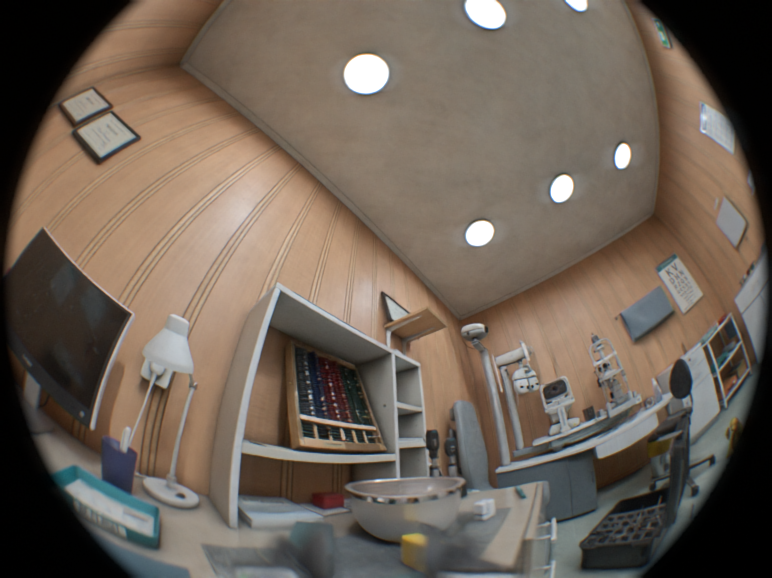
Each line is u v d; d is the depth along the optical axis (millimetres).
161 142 468
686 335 687
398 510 250
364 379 901
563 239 1921
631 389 1062
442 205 1713
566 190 1421
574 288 2041
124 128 264
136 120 318
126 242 335
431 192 1624
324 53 794
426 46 776
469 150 1340
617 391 976
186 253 533
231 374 486
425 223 1851
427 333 1415
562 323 1983
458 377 2035
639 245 1484
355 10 559
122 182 313
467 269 2285
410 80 974
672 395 435
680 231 877
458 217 1799
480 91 987
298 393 587
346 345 826
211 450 359
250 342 481
